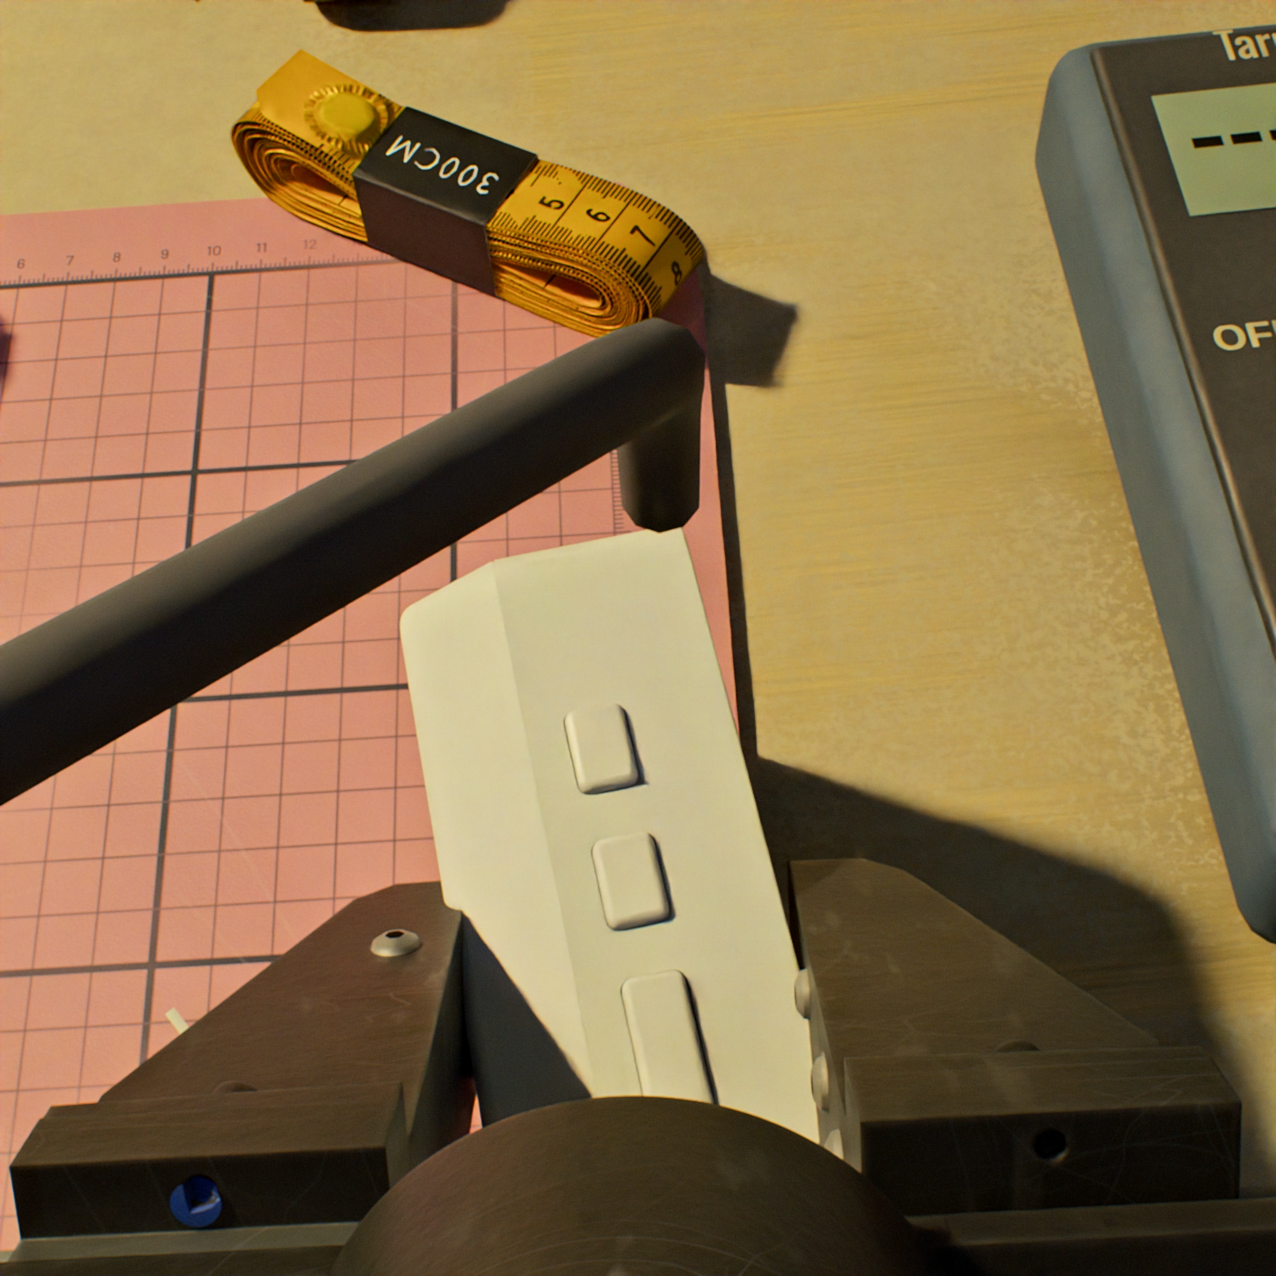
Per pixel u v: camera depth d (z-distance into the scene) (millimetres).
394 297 377
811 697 331
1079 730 326
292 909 312
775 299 376
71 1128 174
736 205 389
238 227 389
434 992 215
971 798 320
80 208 398
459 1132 223
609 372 83
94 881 317
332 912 312
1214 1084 169
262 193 397
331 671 335
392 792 322
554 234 352
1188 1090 169
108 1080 299
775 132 399
